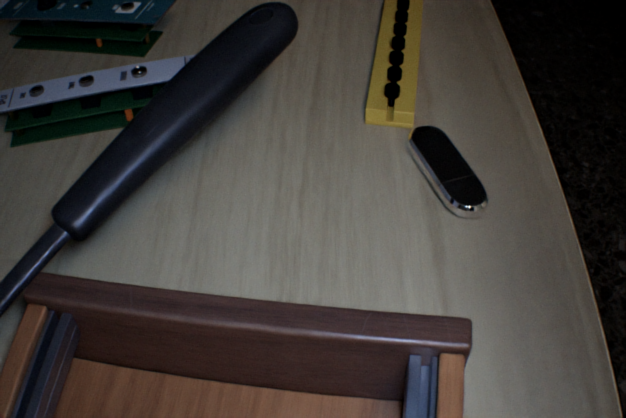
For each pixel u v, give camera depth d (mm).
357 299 262
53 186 310
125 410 222
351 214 293
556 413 223
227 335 209
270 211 296
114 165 225
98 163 227
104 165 226
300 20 407
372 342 201
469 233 284
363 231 287
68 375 231
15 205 302
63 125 340
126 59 384
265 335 206
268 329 204
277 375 223
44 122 325
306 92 355
